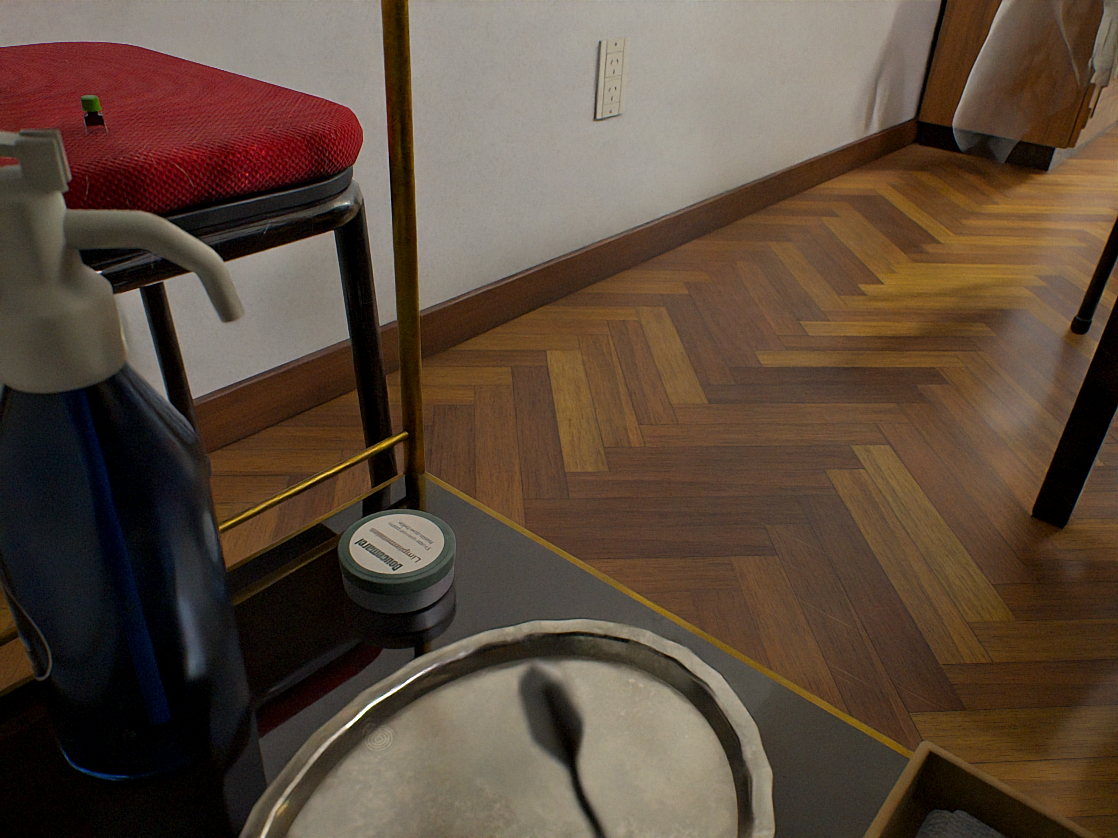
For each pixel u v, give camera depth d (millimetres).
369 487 1062
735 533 1021
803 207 2068
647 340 1435
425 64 1158
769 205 2051
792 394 1306
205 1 911
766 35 1792
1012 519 1070
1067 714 817
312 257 1132
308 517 1008
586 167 1498
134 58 733
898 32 2293
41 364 336
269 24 973
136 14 865
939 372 1389
